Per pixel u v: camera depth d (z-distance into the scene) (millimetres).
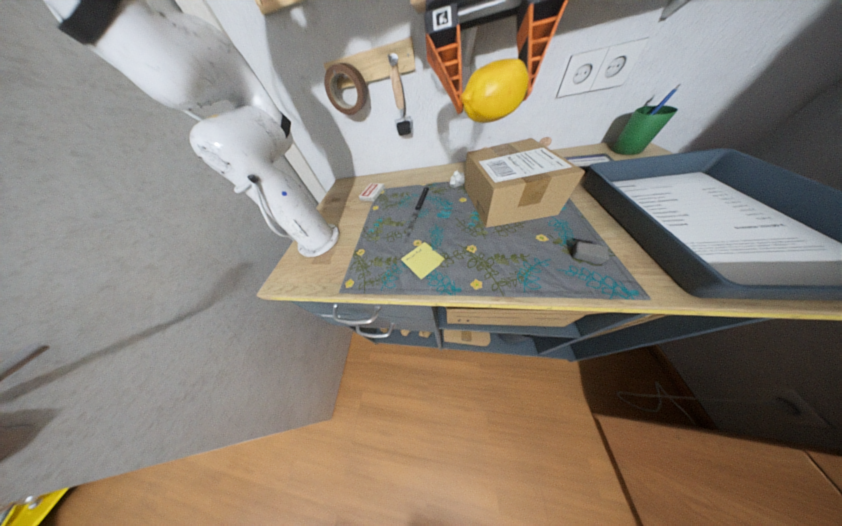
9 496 243
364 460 795
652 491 517
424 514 675
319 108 590
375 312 449
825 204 277
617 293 285
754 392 564
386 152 680
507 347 897
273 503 765
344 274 421
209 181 481
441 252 401
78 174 305
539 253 357
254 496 788
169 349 392
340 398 958
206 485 840
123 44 201
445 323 678
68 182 296
